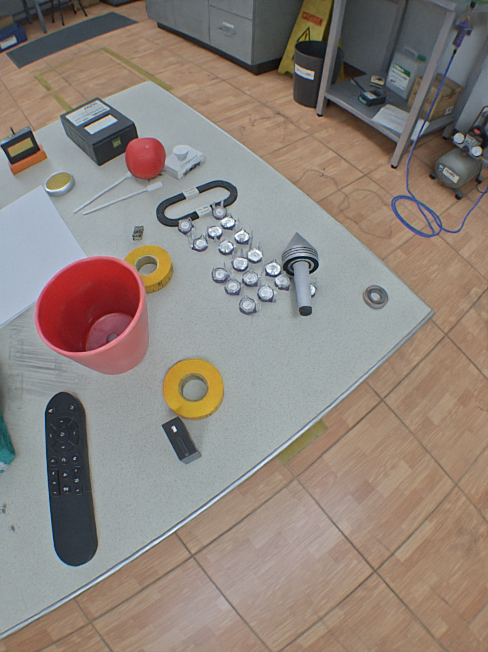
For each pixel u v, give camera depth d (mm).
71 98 2043
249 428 360
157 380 382
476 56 1397
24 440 349
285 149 1744
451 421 1135
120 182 518
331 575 930
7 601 271
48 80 2203
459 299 1355
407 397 1178
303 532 992
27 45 2622
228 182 506
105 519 317
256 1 1627
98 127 521
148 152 462
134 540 309
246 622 870
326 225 478
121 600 890
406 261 1434
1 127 1939
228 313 418
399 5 1490
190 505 326
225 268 445
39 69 2317
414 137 1560
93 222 482
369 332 408
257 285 433
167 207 492
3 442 326
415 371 1219
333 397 374
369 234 1494
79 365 388
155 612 878
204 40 2166
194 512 324
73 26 2763
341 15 1342
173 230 473
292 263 416
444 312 1327
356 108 1656
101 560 298
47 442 335
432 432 1120
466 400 1167
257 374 386
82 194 508
